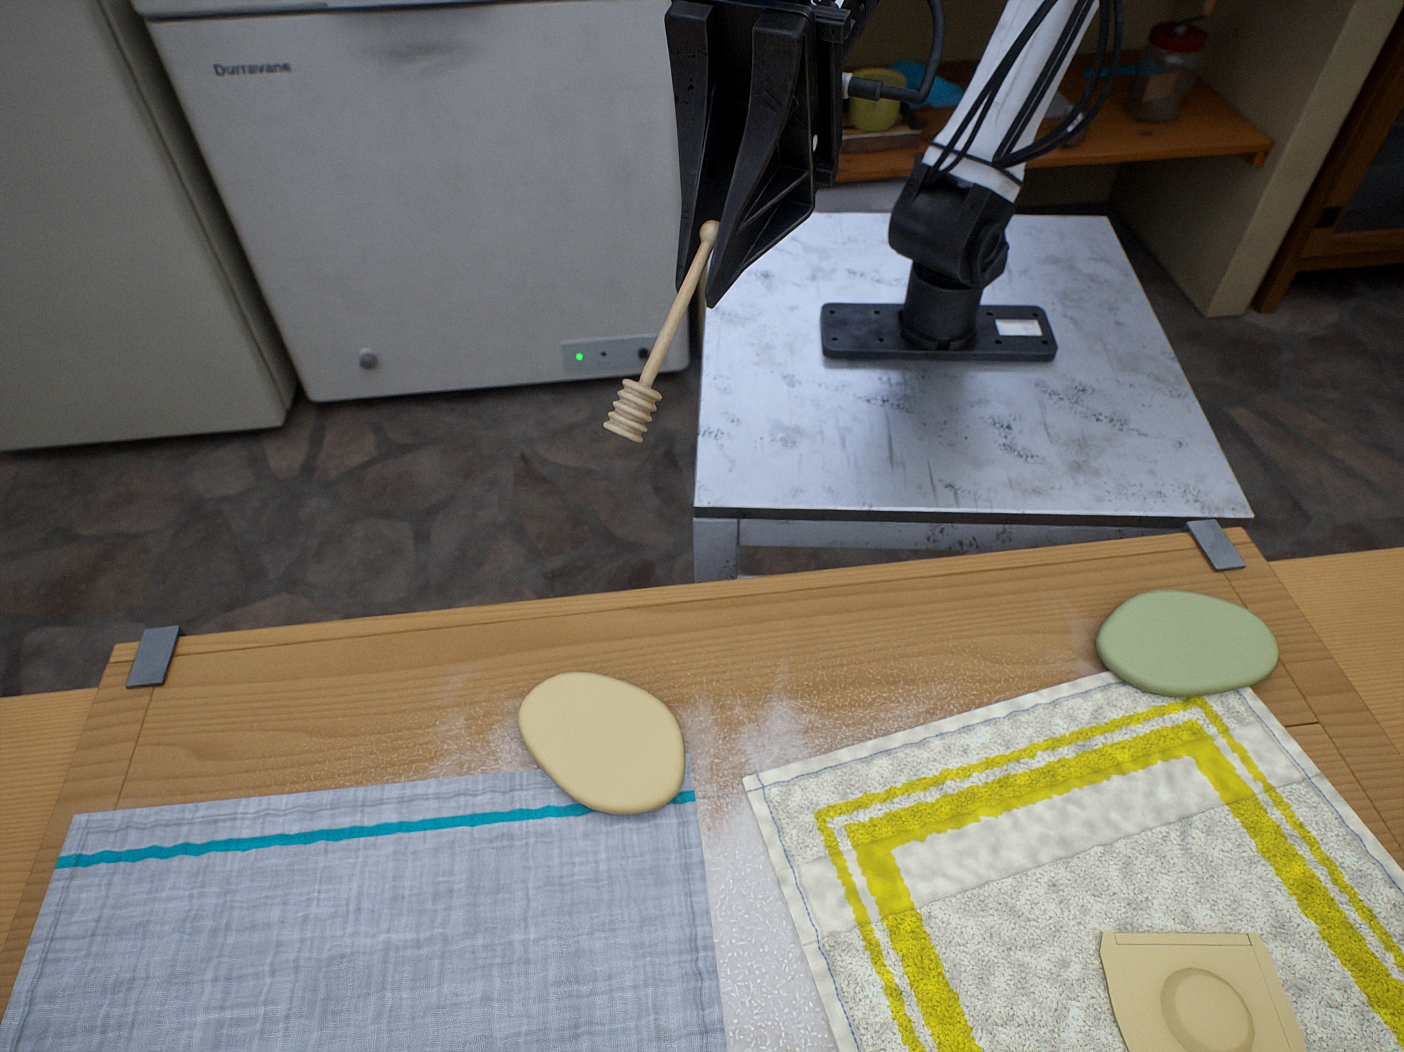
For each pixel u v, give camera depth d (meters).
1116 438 0.717
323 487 1.823
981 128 0.662
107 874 0.480
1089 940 0.452
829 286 0.859
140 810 0.504
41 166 1.434
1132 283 0.859
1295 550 1.695
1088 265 0.880
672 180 1.662
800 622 0.587
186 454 1.887
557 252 1.740
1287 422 1.929
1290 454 1.864
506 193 1.640
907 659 0.567
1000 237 0.697
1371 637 0.602
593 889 0.473
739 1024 0.432
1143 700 0.542
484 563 1.687
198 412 1.820
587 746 0.513
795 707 0.545
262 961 0.451
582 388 2.021
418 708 0.547
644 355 1.925
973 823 0.492
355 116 1.509
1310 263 2.094
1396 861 0.481
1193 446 0.711
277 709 0.547
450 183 1.613
